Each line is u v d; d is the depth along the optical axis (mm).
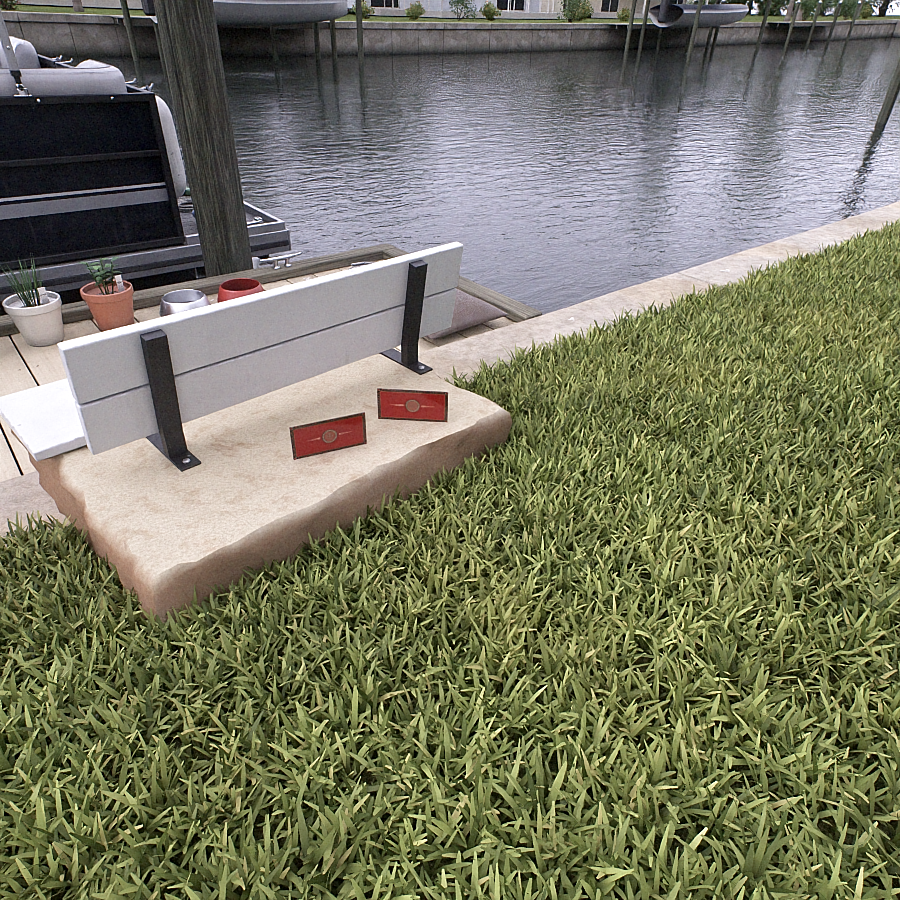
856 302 2402
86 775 880
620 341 2209
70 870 783
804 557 1178
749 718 901
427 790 849
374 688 942
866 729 879
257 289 2684
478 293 2738
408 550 1259
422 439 1477
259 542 1208
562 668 1020
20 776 896
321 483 1332
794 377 1882
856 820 803
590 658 1008
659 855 745
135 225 3164
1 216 2835
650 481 1459
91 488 1302
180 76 2544
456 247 1694
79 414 1242
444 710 949
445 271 1715
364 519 1383
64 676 1040
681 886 724
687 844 735
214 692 997
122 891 723
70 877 794
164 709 983
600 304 2684
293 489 1314
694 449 1545
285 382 1539
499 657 1008
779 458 1507
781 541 1267
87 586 1238
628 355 2071
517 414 1846
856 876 741
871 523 1274
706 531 1283
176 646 1120
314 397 1625
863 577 1130
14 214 2859
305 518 1257
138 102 2952
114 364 1219
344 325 1570
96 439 1281
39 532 1410
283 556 1275
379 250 3189
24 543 1386
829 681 979
